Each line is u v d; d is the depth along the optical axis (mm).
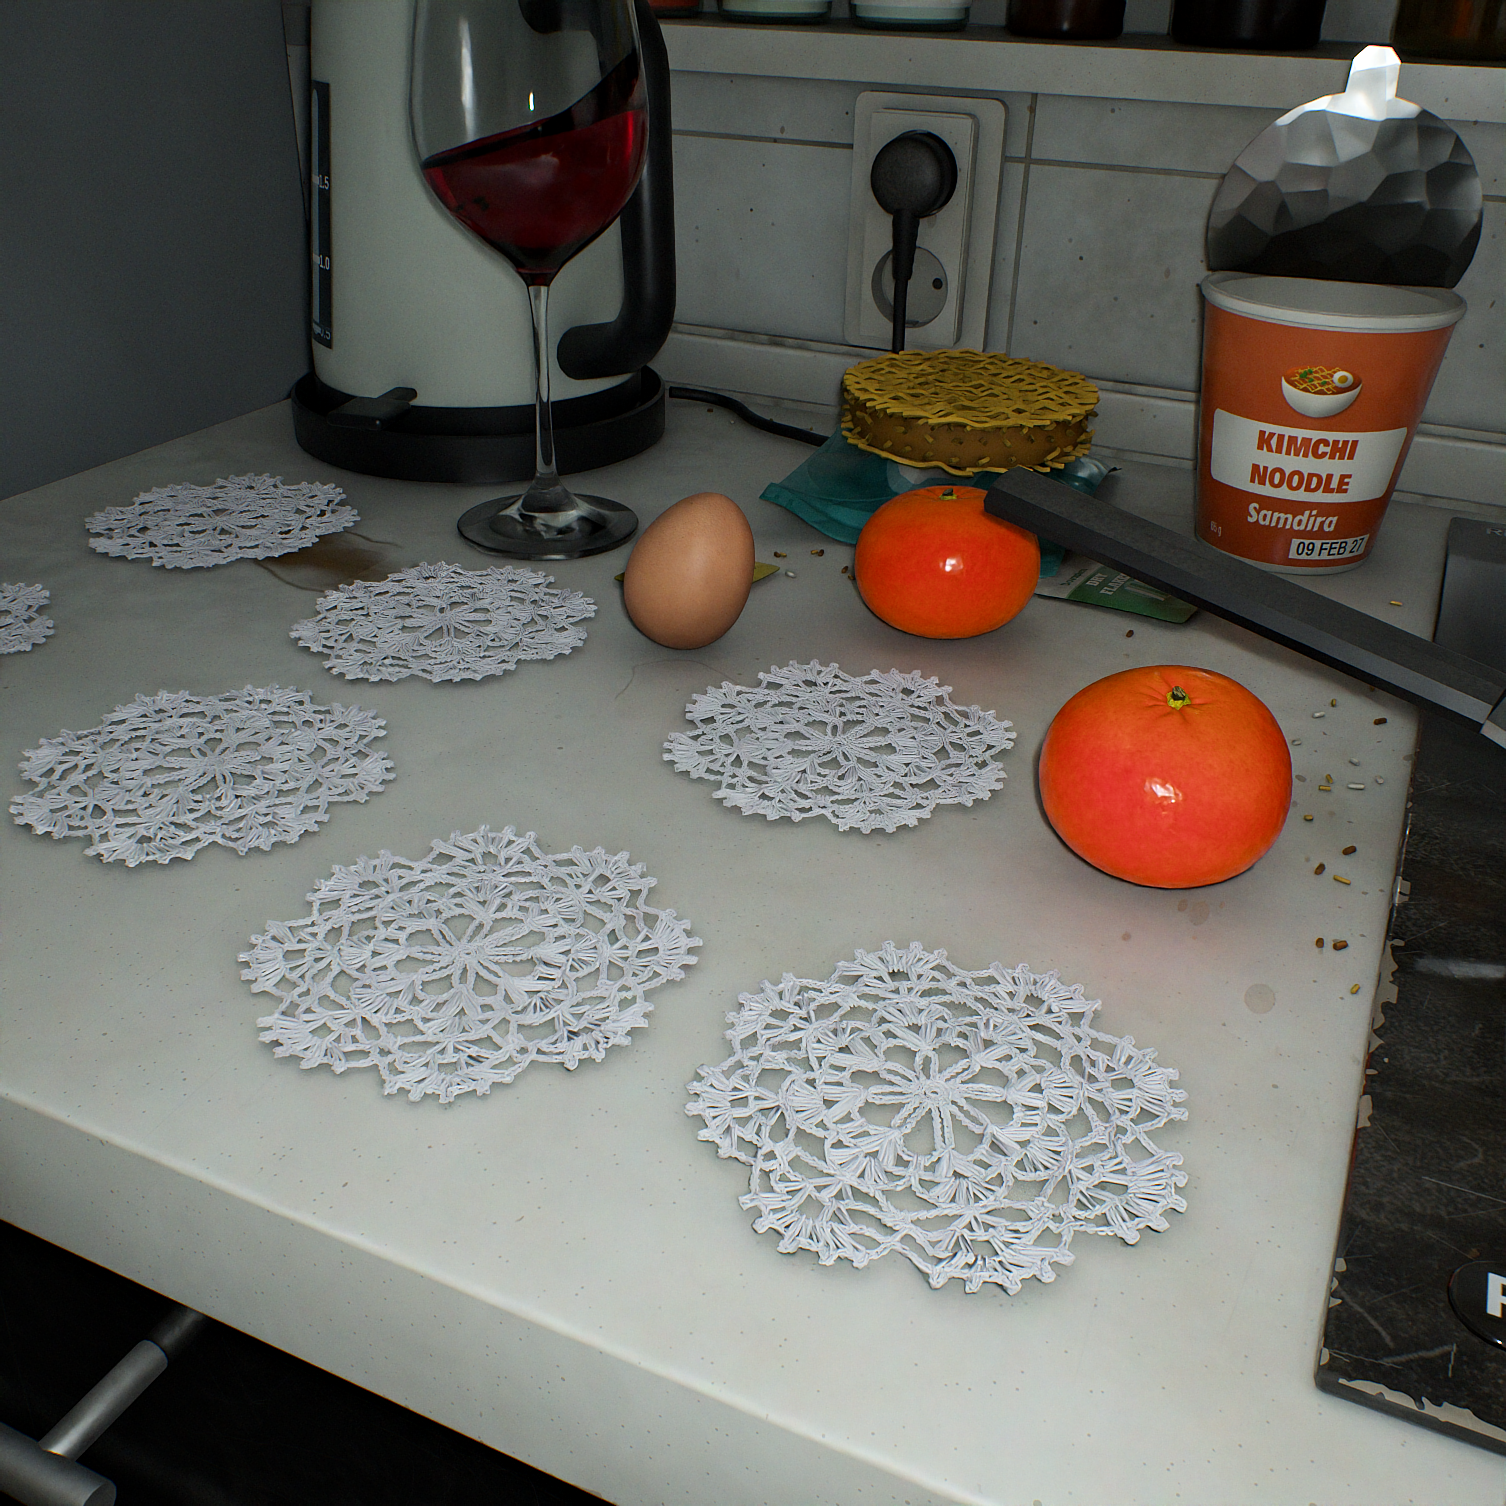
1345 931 381
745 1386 257
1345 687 507
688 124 762
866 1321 270
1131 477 701
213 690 485
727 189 768
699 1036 339
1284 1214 295
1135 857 372
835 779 438
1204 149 665
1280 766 376
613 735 464
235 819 416
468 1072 323
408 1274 281
